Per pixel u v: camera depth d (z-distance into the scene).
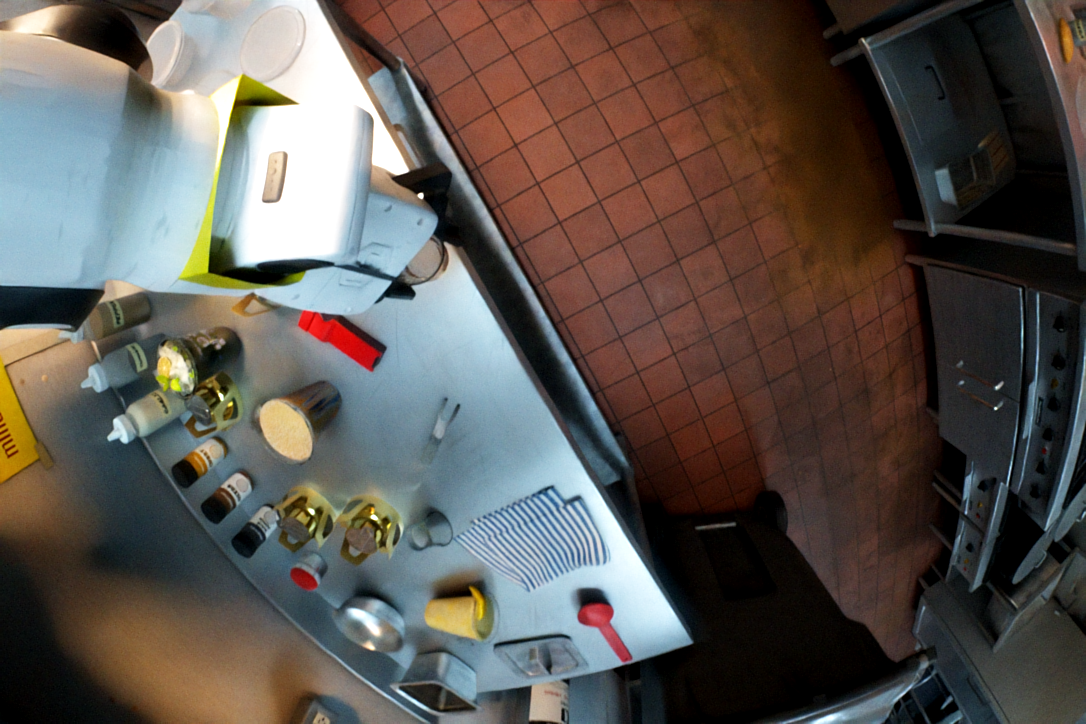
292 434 0.456
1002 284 0.717
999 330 0.782
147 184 0.089
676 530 1.478
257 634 0.532
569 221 1.326
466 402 0.542
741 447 1.531
